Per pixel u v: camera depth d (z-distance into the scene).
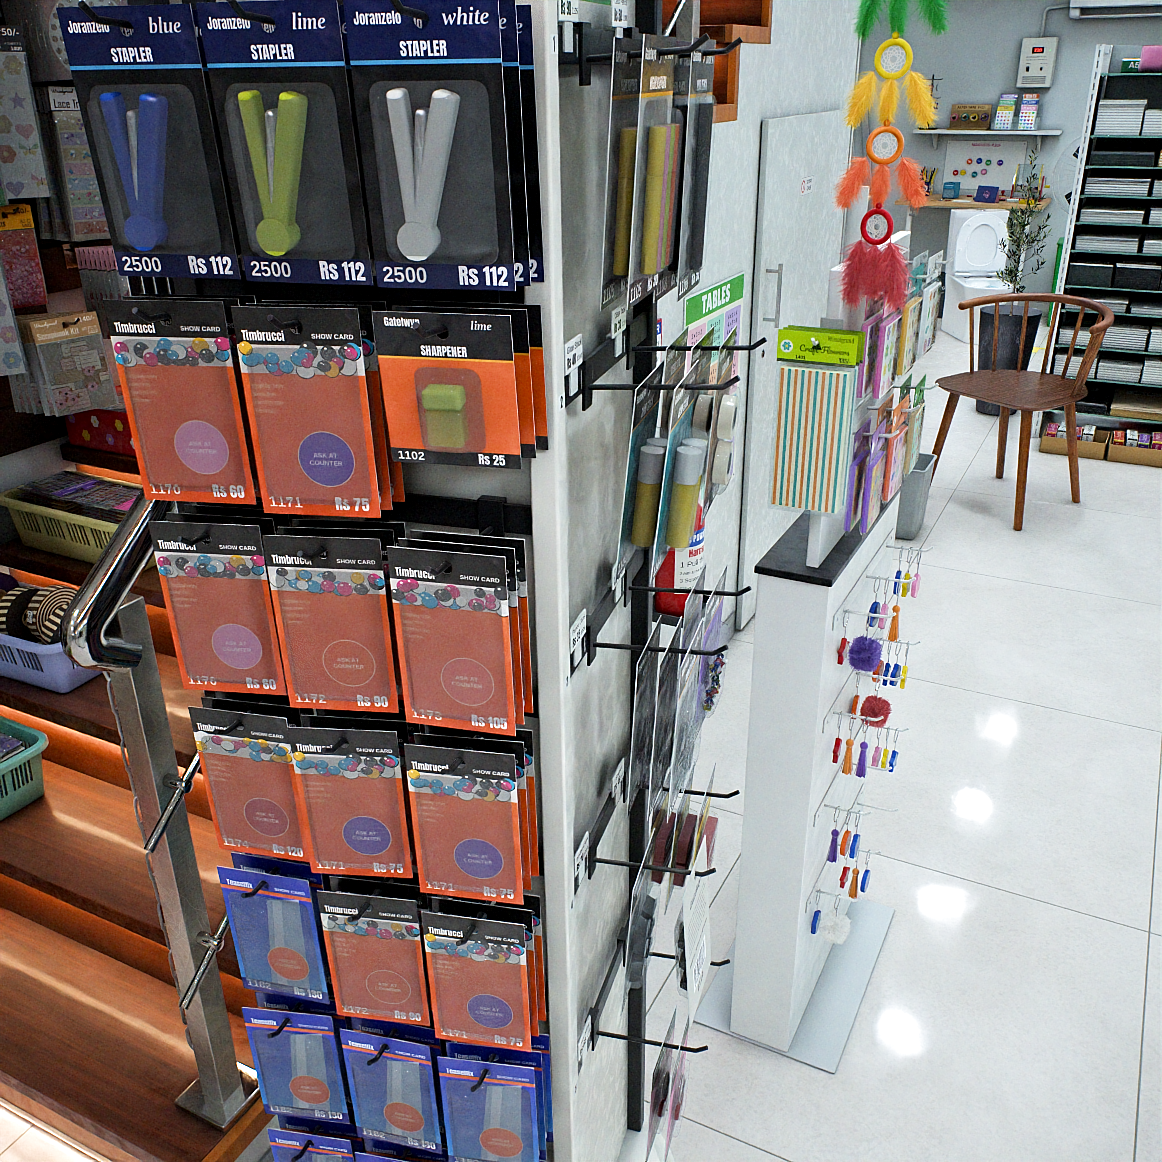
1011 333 5.140
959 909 2.223
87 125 0.777
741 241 2.761
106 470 2.414
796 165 2.970
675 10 2.226
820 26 3.004
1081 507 4.228
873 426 1.704
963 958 2.101
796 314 3.225
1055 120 6.971
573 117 0.865
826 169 3.225
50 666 2.040
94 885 1.830
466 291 0.831
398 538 0.849
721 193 2.581
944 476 4.566
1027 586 3.594
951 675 3.076
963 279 6.774
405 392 0.790
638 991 1.488
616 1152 1.547
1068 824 2.467
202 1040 1.570
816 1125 1.773
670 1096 1.185
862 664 1.611
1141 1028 1.943
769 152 2.760
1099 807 2.522
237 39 0.717
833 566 1.553
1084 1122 1.772
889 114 1.201
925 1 1.142
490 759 0.893
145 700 1.336
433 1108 1.103
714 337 2.703
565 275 0.890
